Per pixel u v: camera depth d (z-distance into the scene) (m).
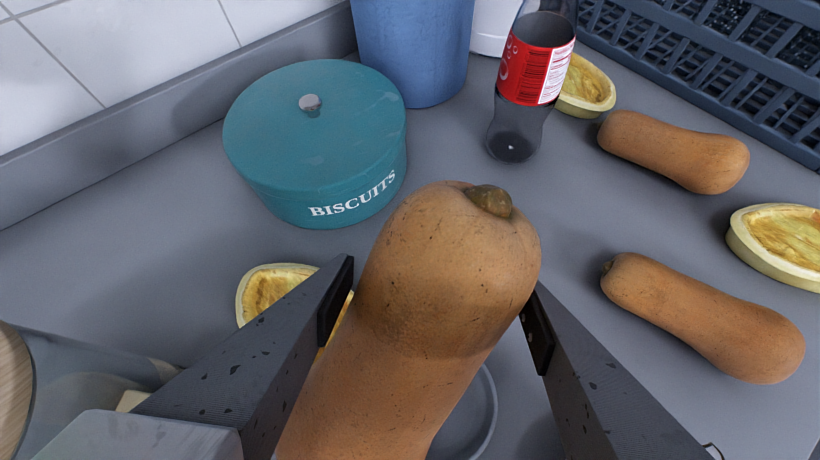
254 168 0.295
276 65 0.426
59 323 0.307
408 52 0.363
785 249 0.309
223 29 0.374
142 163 0.395
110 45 0.323
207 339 0.298
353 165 0.295
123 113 0.354
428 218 0.086
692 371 0.279
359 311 0.100
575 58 0.435
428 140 0.404
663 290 0.264
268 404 0.064
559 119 0.417
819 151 0.386
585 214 0.352
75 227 0.355
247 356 0.069
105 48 0.322
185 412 0.056
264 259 0.334
